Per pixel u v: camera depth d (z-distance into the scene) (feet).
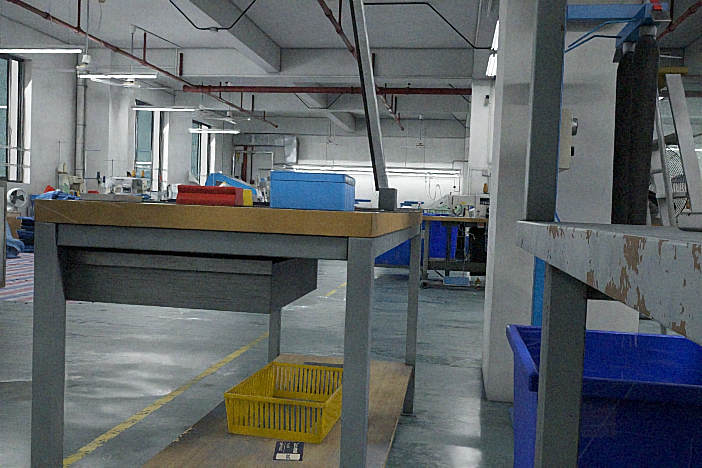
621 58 7.531
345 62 34.802
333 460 4.961
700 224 1.195
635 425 2.650
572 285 2.154
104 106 37.173
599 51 8.519
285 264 3.903
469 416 8.209
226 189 3.731
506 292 8.838
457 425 7.842
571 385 2.167
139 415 7.732
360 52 4.522
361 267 3.333
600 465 2.688
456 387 9.547
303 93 41.612
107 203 3.550
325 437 5.450
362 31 4.513
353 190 4.033
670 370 3.674
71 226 3.608
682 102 8.621
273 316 8.404
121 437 6.999
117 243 3.567
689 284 0.617
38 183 34.398
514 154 8.748
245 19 29.466
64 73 36.189
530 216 2.231
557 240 1.422
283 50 35.332
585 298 2.149
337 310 16.271
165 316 14.442
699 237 0.767
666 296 0.682
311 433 5.496
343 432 3.383
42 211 3.616
